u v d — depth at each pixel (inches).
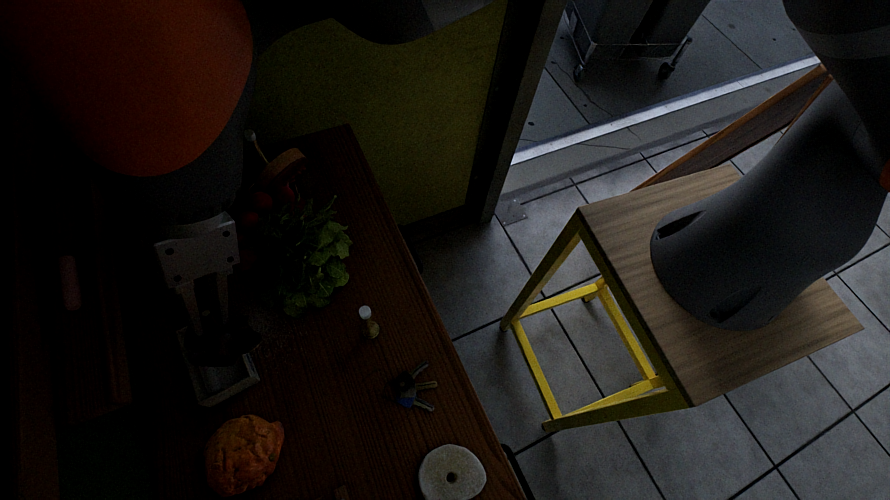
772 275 21.66
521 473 21.88
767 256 21.08
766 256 21.11
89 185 15.39
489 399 50.50
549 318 56.17
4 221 13.47
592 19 71.30
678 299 25.86
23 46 7.96
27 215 14.12
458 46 34.53
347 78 32.37
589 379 52.83
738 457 50.18
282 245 21.05
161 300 20.92
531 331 55.06
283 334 20.72
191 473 17.64
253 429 17.69
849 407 54.45
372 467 18.40
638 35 76.01
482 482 18.15
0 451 10.44
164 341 20.02
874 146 14.55
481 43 35.35
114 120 9.12
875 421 53.91
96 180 10.90
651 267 27.16
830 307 27.07
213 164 11.32
